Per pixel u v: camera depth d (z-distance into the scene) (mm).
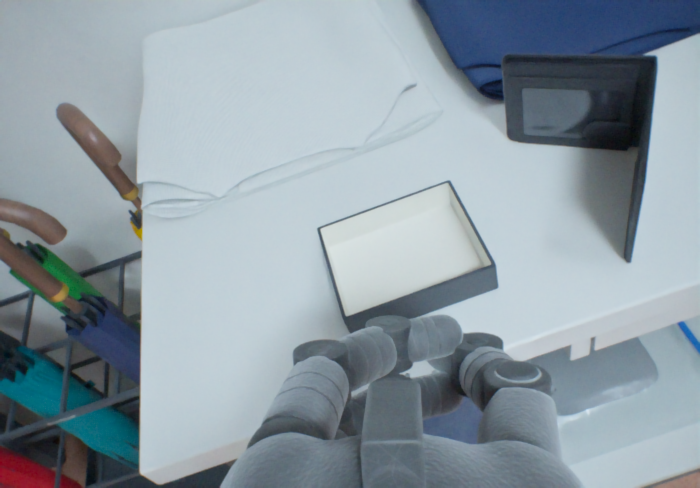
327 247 507
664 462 961
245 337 490
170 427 454
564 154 530
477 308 453
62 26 785
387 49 633
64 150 919
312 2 772
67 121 639
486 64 596
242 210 588
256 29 768
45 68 820
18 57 800
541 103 508
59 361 1291
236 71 715
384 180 565
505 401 218
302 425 186
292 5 784
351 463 150
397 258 497
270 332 487
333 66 671
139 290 1187
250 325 496
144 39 780
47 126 883
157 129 643
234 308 512
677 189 476
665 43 585
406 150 584
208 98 690
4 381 851
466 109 600
